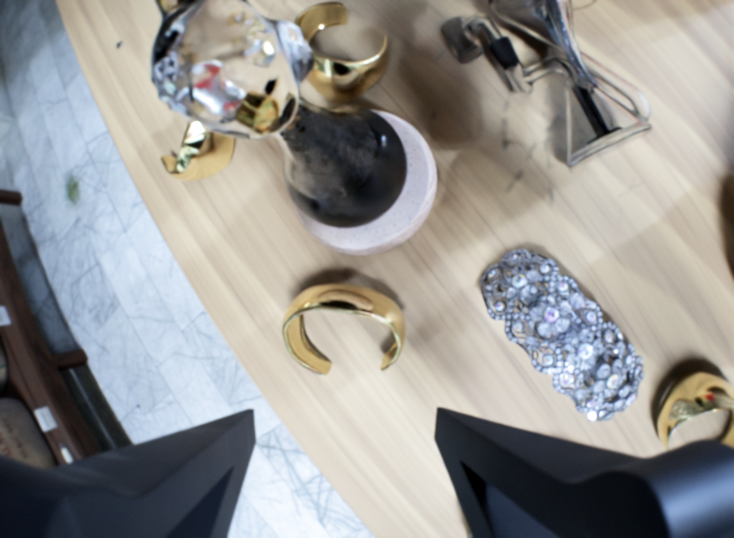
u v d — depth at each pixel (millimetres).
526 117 215
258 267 247
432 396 227
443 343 226
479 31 218
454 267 224
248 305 249
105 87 276
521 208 216
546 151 213
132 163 268
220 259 252
